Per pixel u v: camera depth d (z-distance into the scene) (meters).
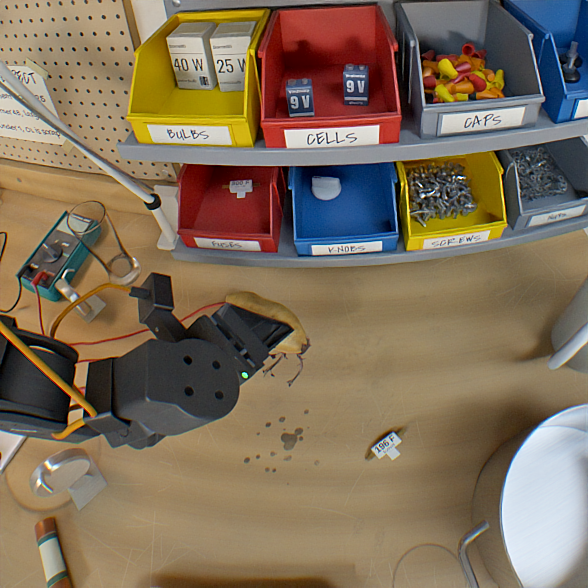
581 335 0.240
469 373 0.329
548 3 0.464
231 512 0.171
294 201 0.406
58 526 0.118
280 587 0.110
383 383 0.329
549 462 0.198
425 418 0.279
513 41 0.391
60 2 0.447
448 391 0.309
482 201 0.460
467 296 0.443
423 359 0.357
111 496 0.160
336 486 0.206
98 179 0.568
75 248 0.458
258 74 0.383
